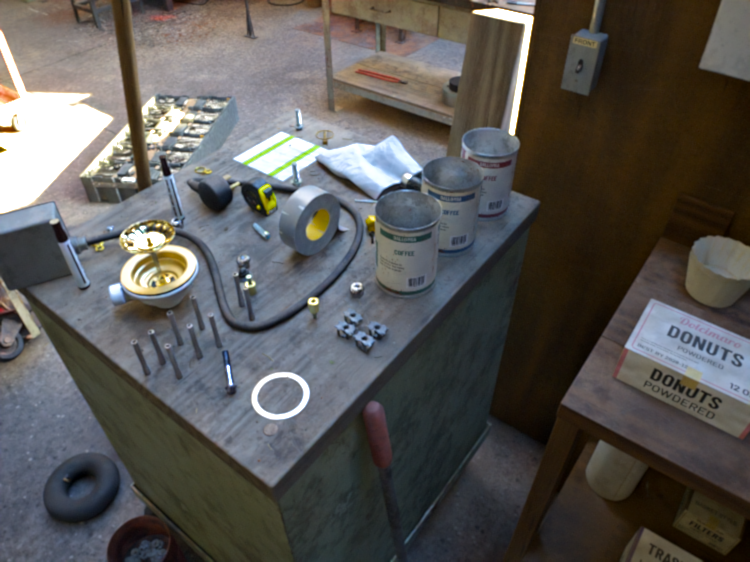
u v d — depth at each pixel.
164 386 0.792
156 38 4.643
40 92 3.896
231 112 3.386
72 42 4.630
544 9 1.074
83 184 2.798
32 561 1.556
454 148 1.536
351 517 0.998
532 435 1.831
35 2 5.543
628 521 1.317
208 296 0.926
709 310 0.992
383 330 0.848
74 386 2.014
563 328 1.497
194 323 0.882
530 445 1.831
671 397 0.835
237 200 1.129
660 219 1.165
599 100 1.107
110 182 2.771
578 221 1.290
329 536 0.946
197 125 3.185
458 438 1.423
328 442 0.763
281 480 0.695
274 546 0.885
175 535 1.618
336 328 0.872
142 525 1.448
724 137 1.002
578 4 1.031
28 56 4.423
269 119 3.522
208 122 3.201
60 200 2.892
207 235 1.046
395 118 3.516
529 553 1.267
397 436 1.018
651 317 0.883
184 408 0.765
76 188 2.973
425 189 0.937
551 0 1.057
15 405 1.952
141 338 0.859
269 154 1.259
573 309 1.441
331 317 0.890
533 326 1.560
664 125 1.056
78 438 1.856
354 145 1.193
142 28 4.839
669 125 1.051
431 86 3.345
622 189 1.181
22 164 3.168
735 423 0.789
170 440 0.919
